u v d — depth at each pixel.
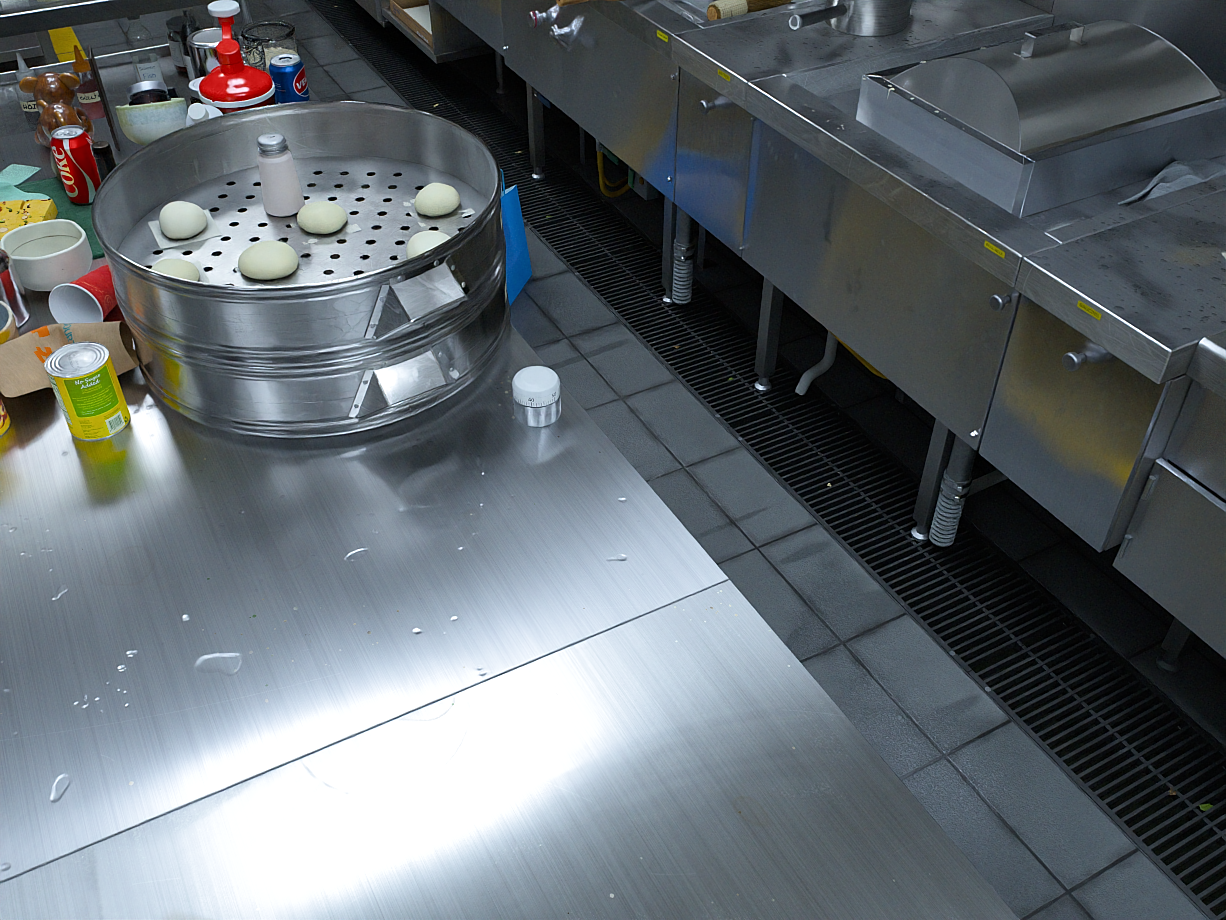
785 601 2.346
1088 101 2.100
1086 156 2.052
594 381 2.911
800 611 2.326
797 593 2.363
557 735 1.133
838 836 1.051
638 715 1.152
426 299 1.380
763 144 2.415
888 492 2.627
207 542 1.334
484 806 1.072
